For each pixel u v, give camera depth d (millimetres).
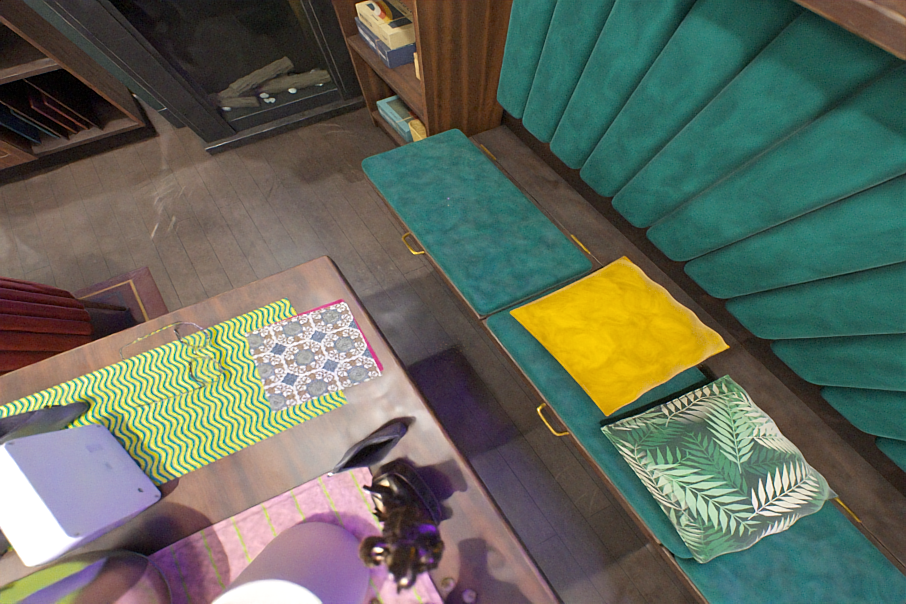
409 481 366
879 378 525
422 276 1294
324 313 473
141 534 381
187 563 367
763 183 493
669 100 533
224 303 484
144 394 437
